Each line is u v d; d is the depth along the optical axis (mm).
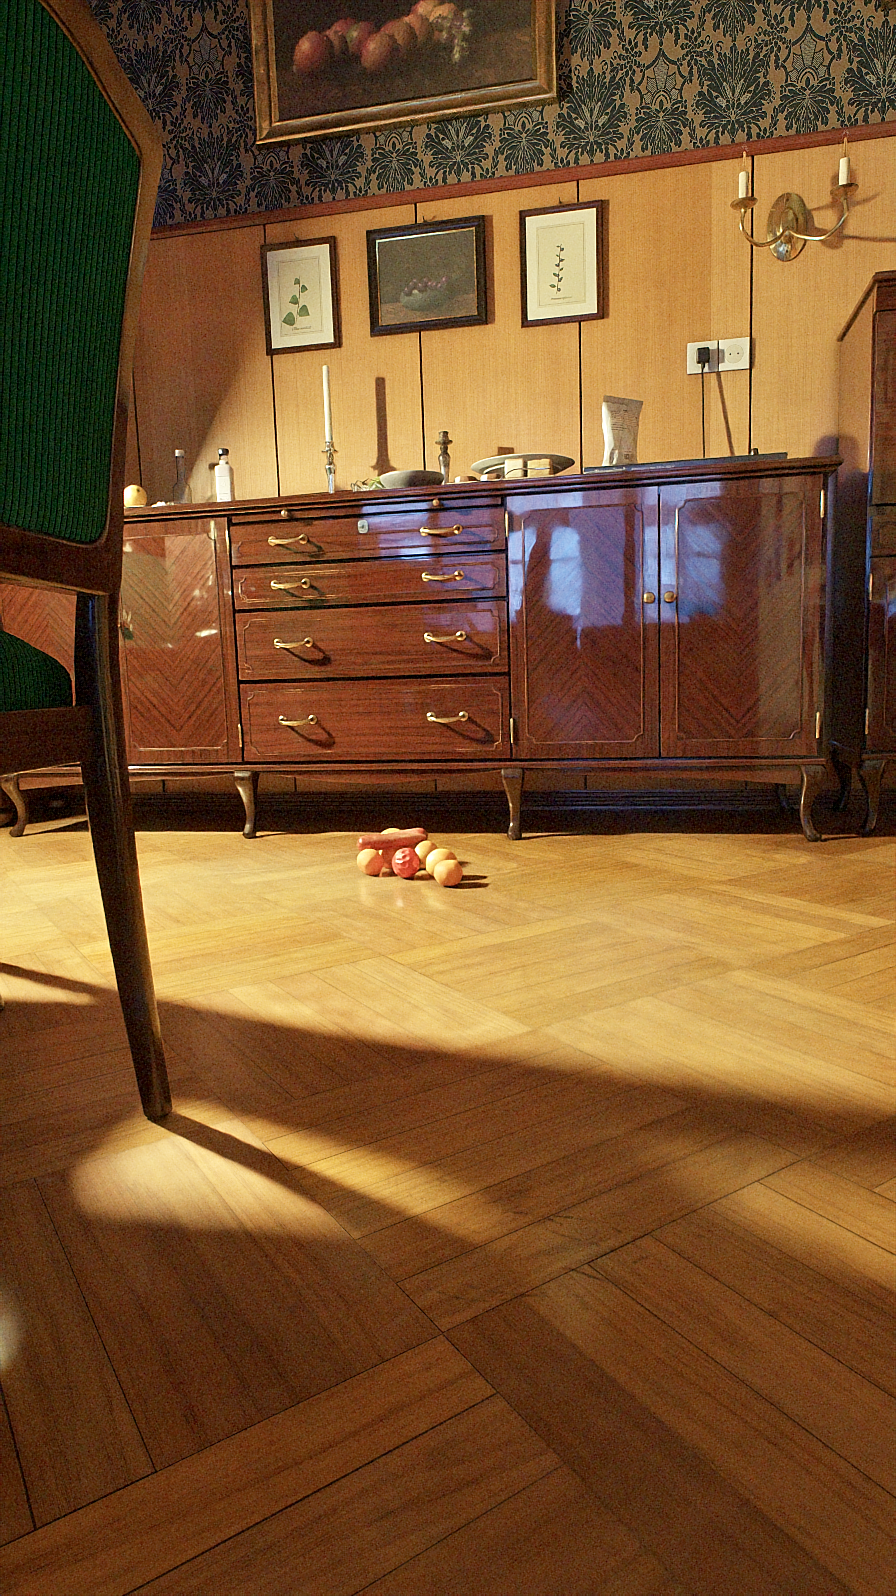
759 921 1618
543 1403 578
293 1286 696
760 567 2230
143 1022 949
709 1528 491
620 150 2675
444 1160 867
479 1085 1020
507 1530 494
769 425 2679
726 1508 502
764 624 2246
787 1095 973
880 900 1729
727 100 2601
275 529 2462
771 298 2632
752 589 2240
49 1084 1059
